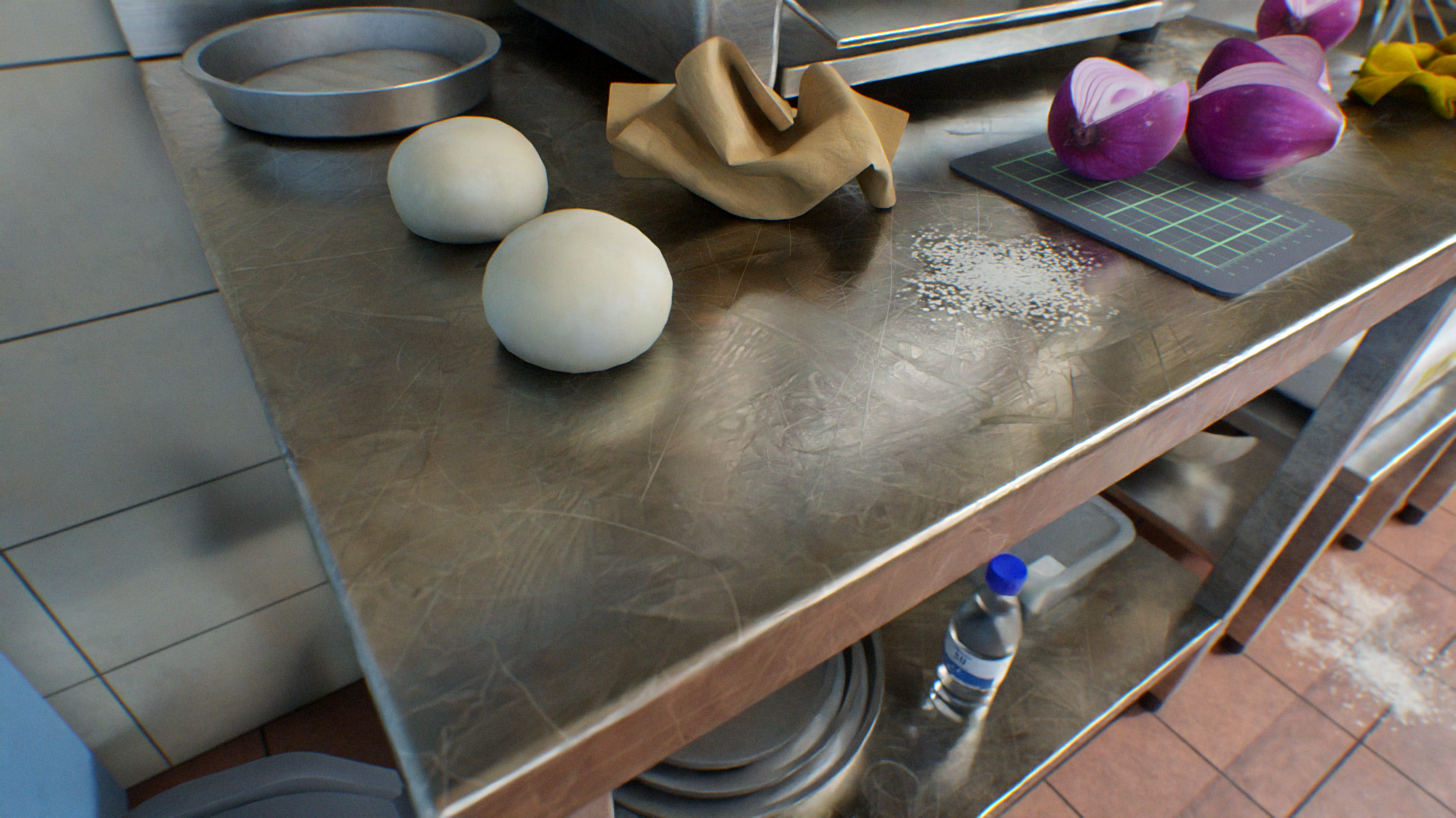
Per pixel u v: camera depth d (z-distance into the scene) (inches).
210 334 28.93
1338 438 30.58
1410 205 18.35
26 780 28.96
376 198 16.65
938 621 36.70
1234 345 13.58
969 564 11.25
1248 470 51.38
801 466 10.87
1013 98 23.15
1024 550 40.20
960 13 19.55
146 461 30.12
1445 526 54.85
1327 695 44.40
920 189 18.01
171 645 35.12
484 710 7.97
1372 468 37.63
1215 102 17.83
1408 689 44.90
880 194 16.42
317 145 18.66
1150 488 49.75
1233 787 40.17
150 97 20.77
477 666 8.35
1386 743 42.33
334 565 9.31
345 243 15.13
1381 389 28.86
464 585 9.14
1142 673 35.00
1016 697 33.87
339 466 10.54
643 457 10.89
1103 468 12.24
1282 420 40.16
